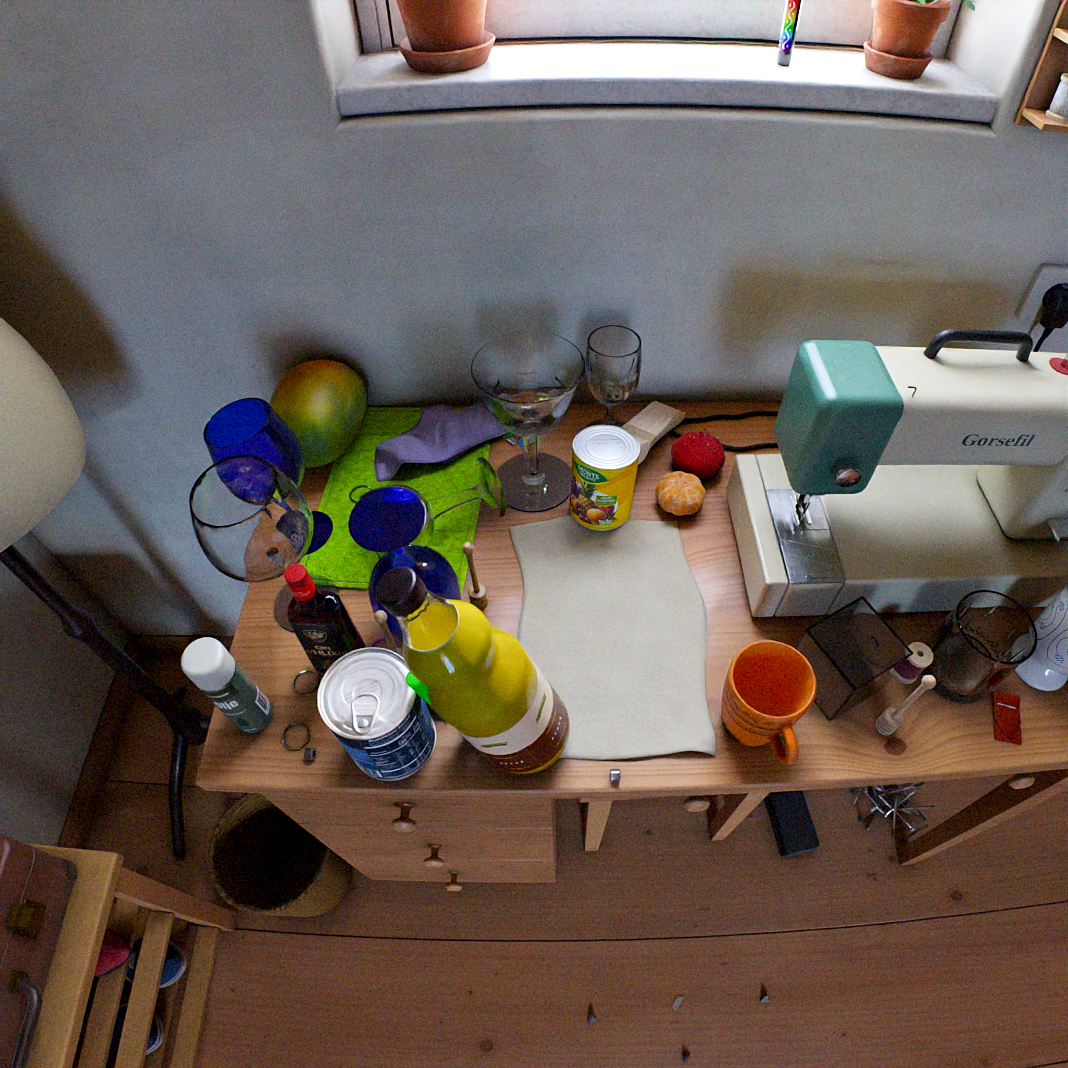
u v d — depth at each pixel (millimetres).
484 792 638
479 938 1193
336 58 637
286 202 726
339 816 816
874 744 650
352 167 697
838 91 636
